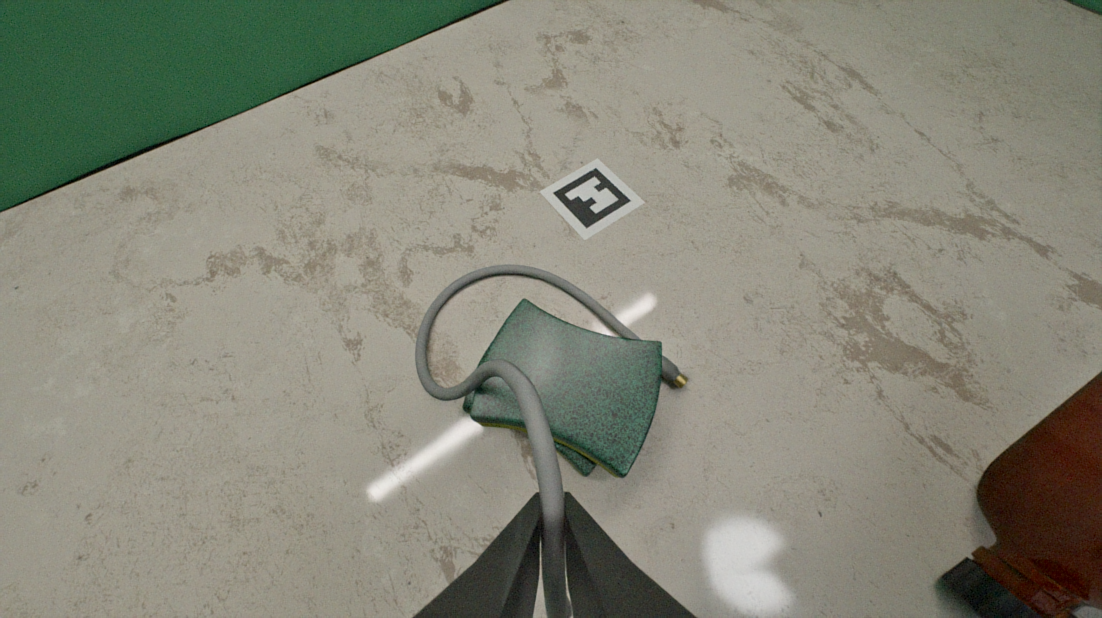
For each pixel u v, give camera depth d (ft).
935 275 0.863
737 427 0.737
